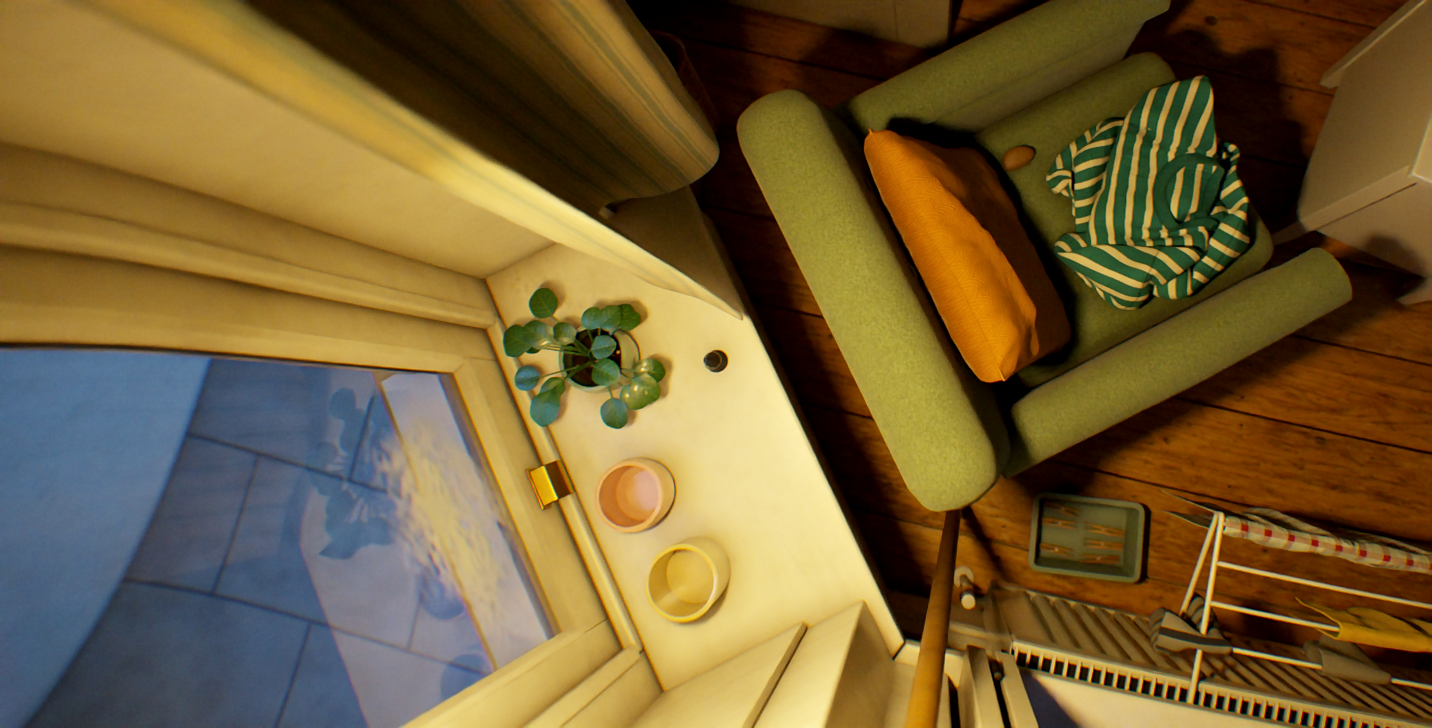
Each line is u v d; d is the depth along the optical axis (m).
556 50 0.695
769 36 1.909
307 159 0.703
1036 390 1.295
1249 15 1.907
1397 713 1.161
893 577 1.703
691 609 1.025
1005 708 0.873
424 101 0.405
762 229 1.831
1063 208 1.399
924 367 0.995
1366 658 1.166
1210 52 1.893
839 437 1.752
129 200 0.595
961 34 1.906
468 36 0.634
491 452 1.001
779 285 1.809
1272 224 1.770
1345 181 1.480
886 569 1.706
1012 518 1.721
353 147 0.722
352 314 0.836
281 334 0.717
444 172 0.568
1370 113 1.501
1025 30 1.284
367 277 0.864
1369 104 1.525
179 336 0.613
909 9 1.720
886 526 1.721
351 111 0.460
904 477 0.999
